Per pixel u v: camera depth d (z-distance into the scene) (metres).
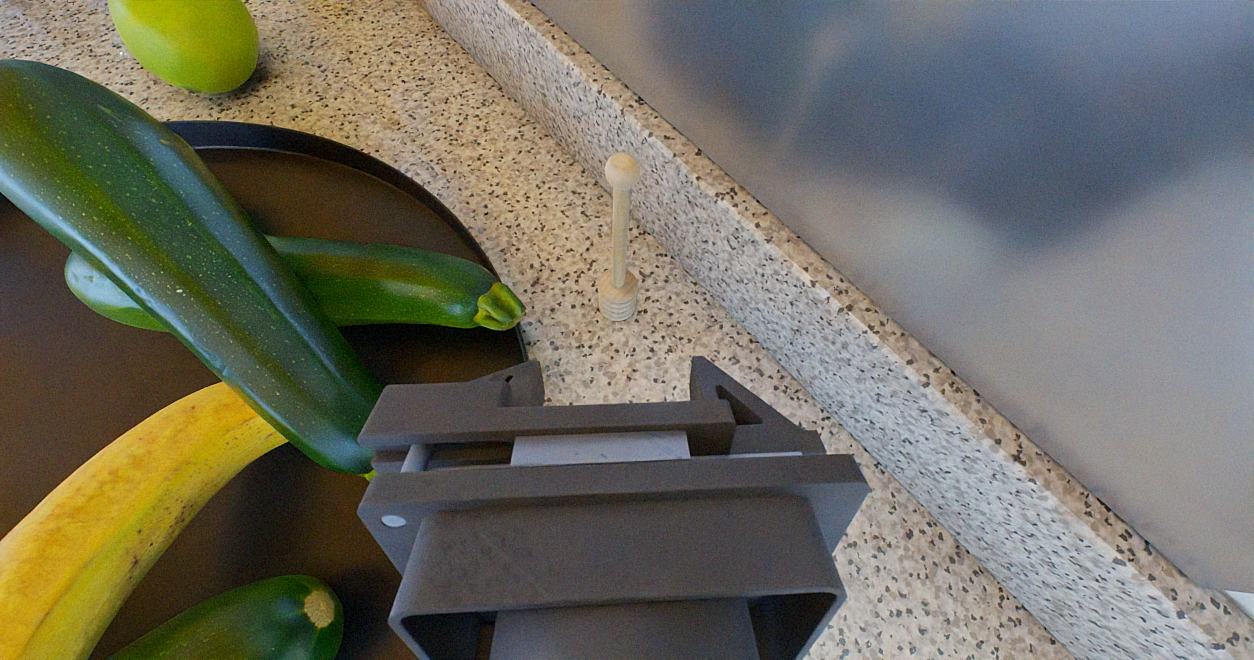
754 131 0.172
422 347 0.230
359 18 0.333
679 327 0.245
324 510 0.197
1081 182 0.104
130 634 0.176
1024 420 0.154
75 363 0.217
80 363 0.217
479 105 0.304
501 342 0.234
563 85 0.241
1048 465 0.155
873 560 0.204
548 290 0.250
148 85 0.294
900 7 0.111
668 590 0.079
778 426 0.135
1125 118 0.092
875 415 0.199
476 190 0.275
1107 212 0.103
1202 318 0.101
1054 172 0.106
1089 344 0.123
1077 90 0.095
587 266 0.258
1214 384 0.107
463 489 0.090
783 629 0.111
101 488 0.147
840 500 0.096
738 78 0.162
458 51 0.324
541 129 0.298
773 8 0.136
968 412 0.161
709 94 0.178
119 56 0.303
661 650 0.074
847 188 0.154
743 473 0.093
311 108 0.294
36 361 0.216
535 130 0.298
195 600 0.181
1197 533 0.131
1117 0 0.084
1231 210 0.088
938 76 0.113
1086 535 0.148
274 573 0.187
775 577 0.080
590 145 0.258
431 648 0.092
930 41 0.110
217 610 0.144
